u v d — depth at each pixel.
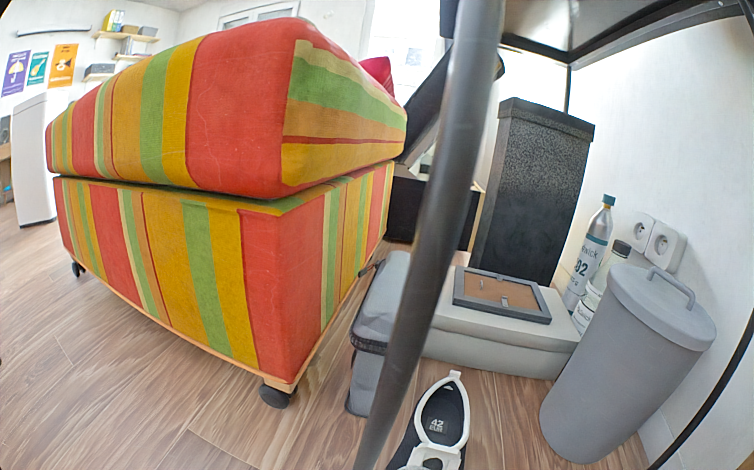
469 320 0.416
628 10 0.188
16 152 0.358
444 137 0.088
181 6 2.247
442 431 0.297
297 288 0.252
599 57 0.413
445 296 0.478
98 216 0.269
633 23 0.210
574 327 0.407
